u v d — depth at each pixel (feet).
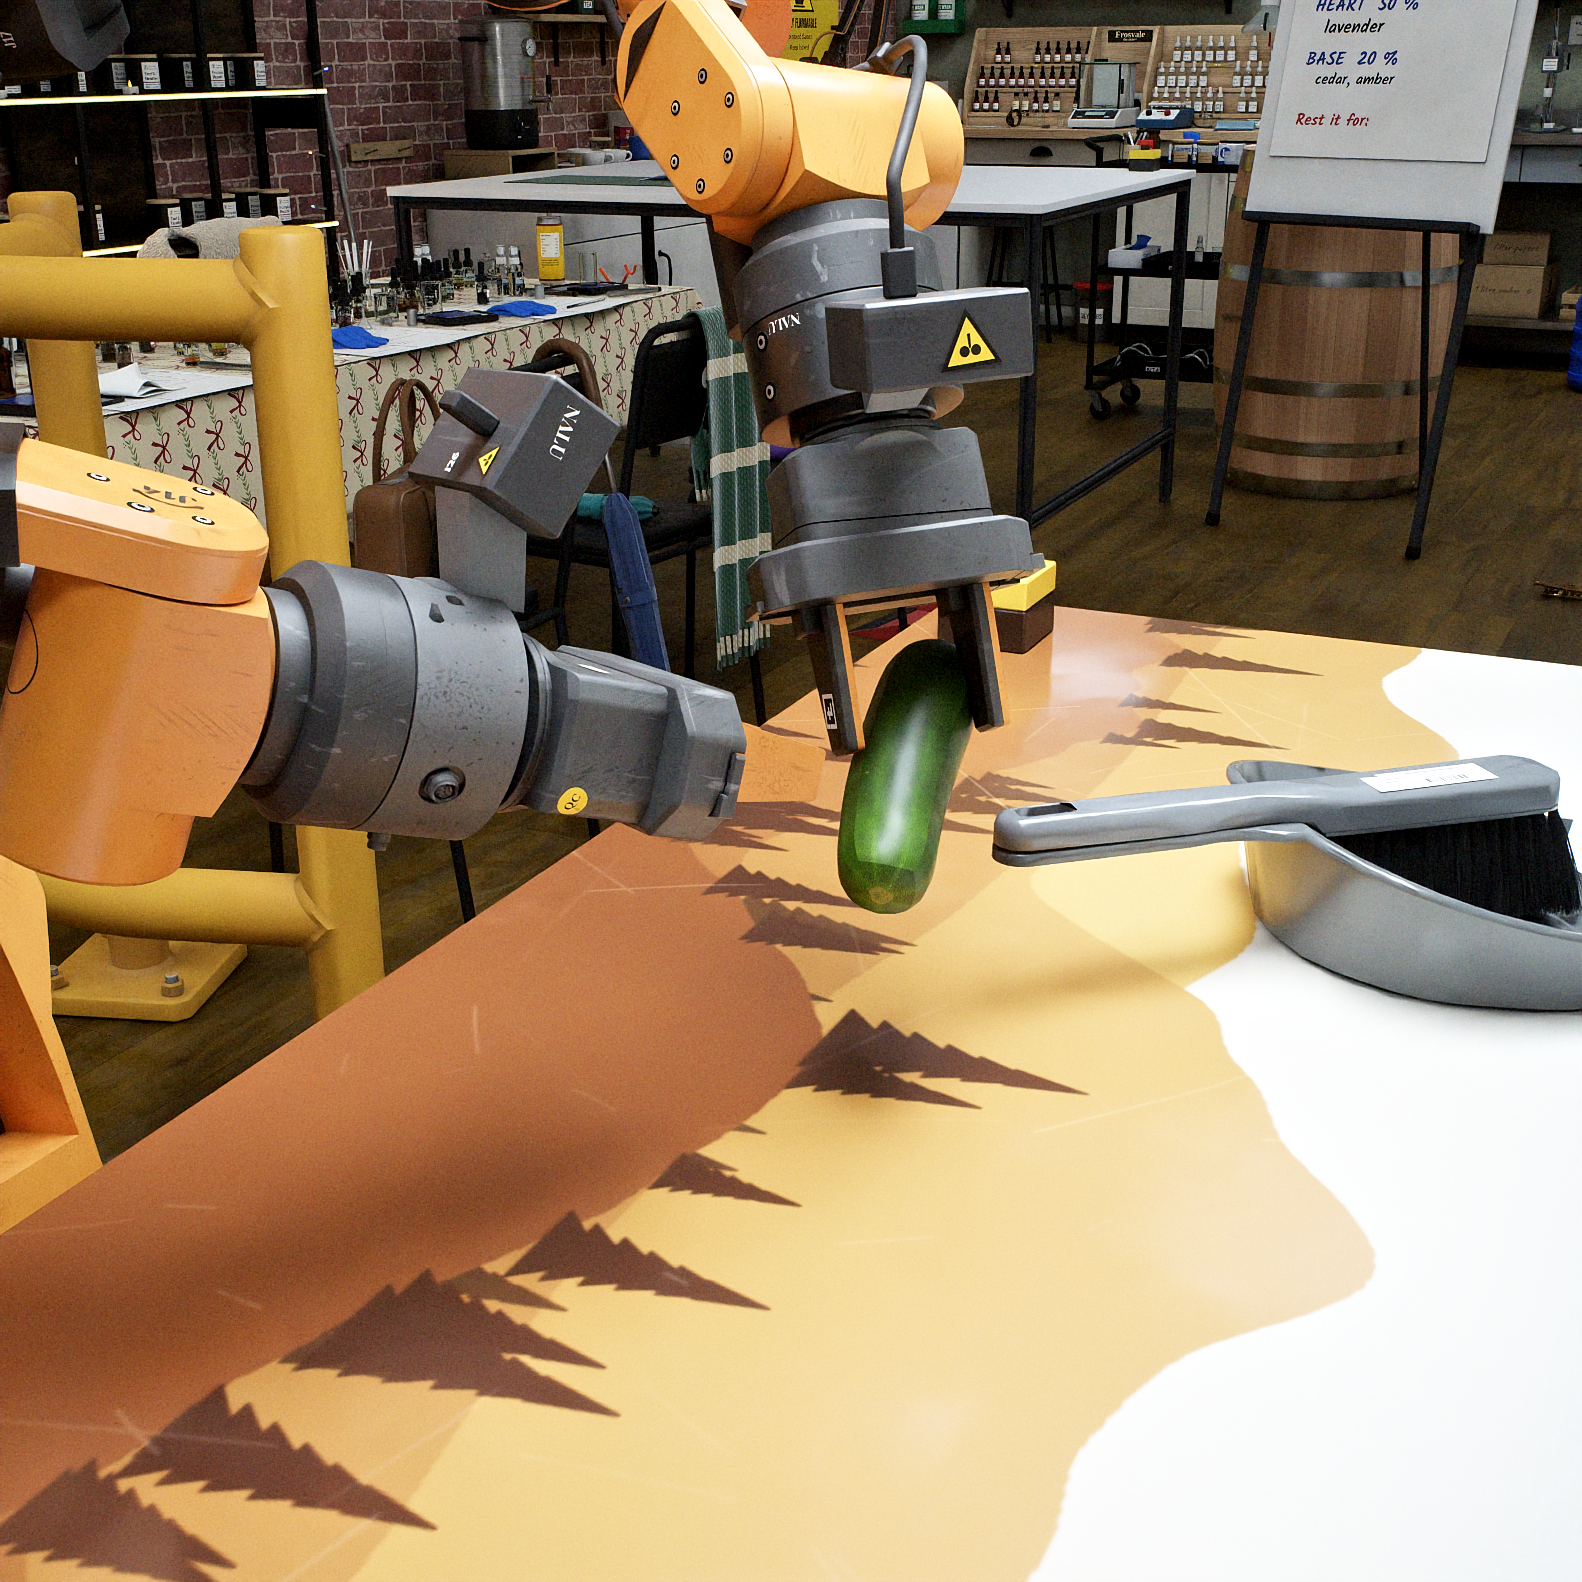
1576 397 23.392
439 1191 2.457
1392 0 15.834
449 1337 2.178
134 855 1.984
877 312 2.288
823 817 3.639
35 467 1.879
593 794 2.190
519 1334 2.182
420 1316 2.215
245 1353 2.155
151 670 1.906
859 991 2.967
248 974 9.066
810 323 2.565
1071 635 4.747
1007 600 4.571
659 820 2.220
